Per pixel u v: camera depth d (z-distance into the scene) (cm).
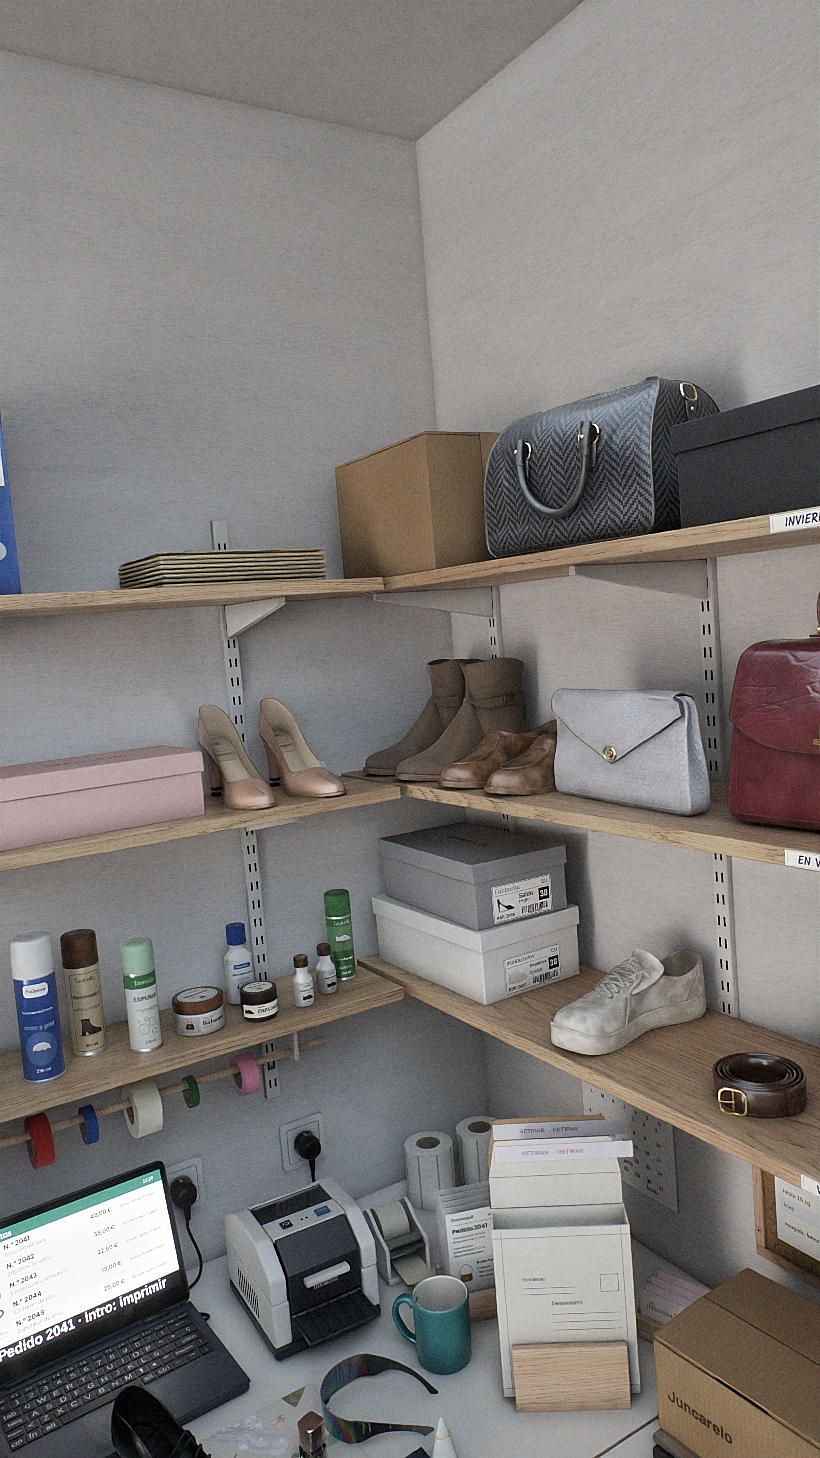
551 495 134.0
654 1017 143.2
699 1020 145.5
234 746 164.0
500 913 159.0
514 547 140.7
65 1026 160.2
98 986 151.2
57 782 136.8
